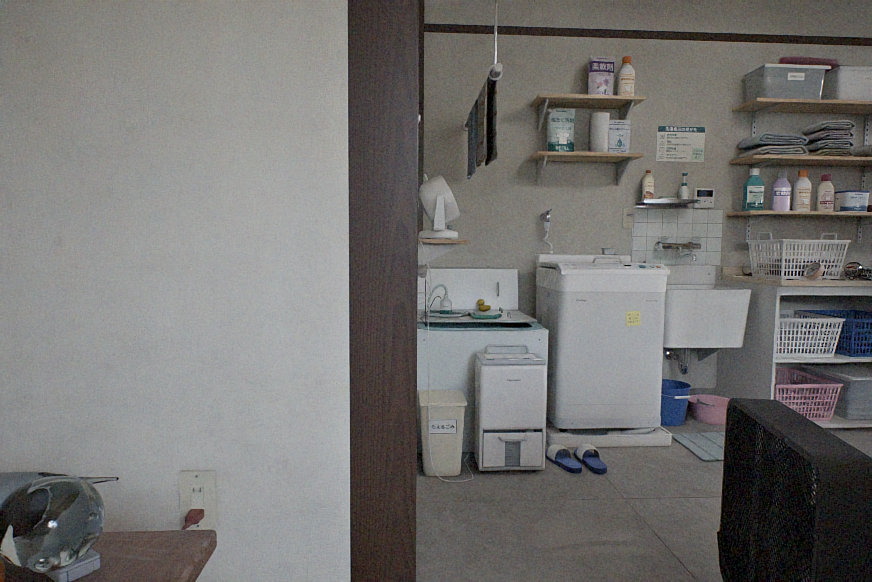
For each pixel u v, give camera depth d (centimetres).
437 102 342.5
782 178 341.0
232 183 107.0
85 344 107.9
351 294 109.9
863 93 334.1
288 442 111.9
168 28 104.0
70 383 108.4
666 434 294.2
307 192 108.0
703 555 190.2
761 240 329.2
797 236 363.3
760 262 333.4
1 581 58.2
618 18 344.8
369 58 106.4
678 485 246.1
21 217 105.2
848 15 353.1
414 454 113.4
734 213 349.4
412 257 110.0
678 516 217.7
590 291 288.5
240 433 111.1
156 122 105.3
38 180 104.9
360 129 107.4
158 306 108.1
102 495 110.5
